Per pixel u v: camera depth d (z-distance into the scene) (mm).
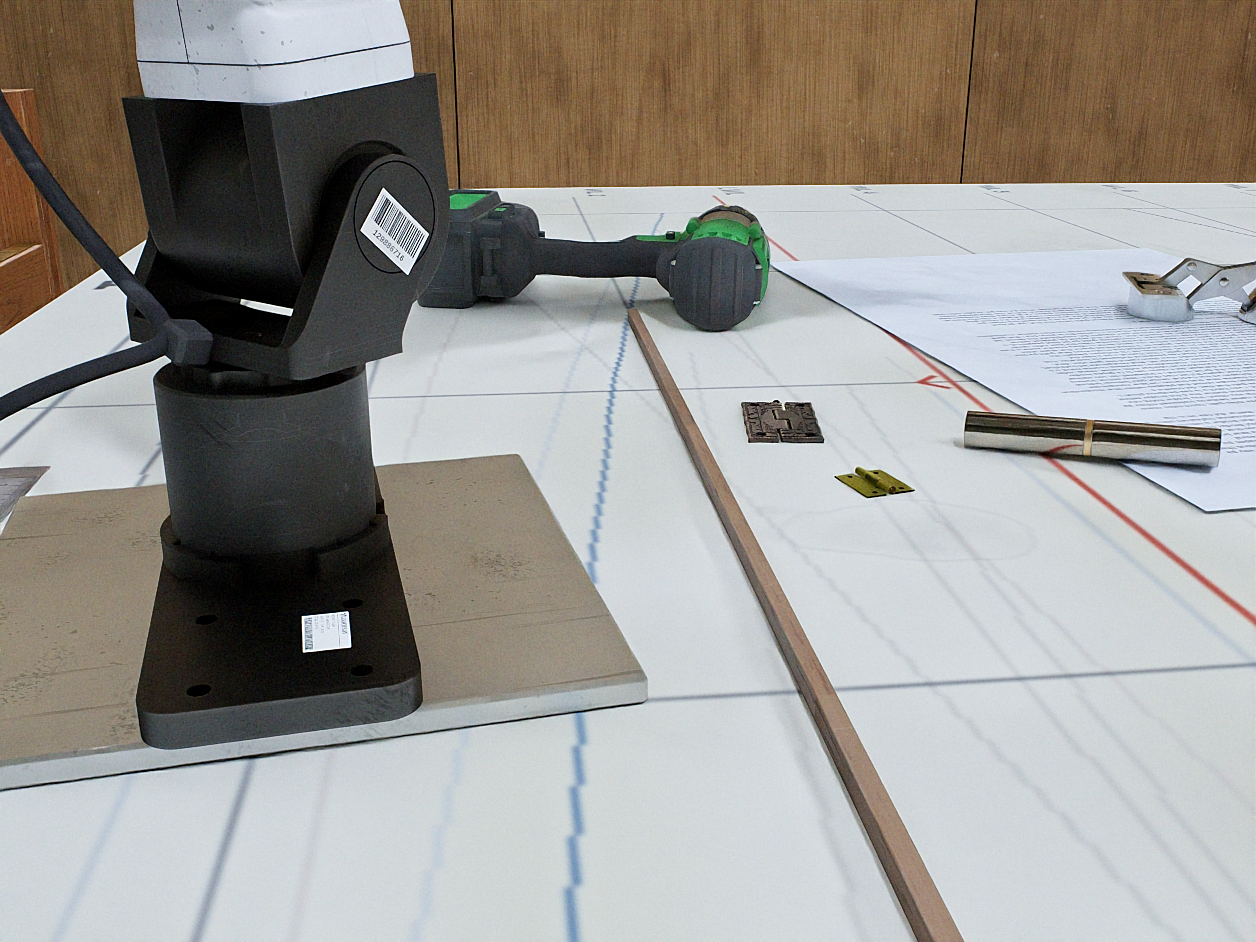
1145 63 2974
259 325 381
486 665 340
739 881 268
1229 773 306
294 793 298
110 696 323
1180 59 2980
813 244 1029
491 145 2872
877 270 911
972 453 534
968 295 830
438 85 2814
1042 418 525
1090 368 657
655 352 663
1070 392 614
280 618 344
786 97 2909
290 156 326
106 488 491
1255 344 708
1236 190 1386
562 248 784
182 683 310
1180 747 317
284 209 329
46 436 552
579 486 494
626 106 2876
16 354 687
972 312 781
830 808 293
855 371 657
